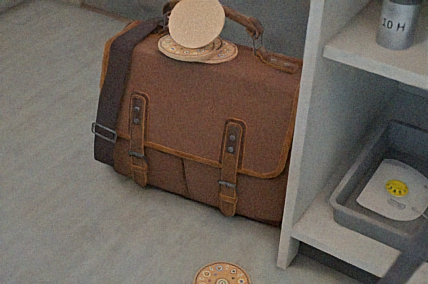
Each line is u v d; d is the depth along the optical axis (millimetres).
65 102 1511
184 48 1055
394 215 1067
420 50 843
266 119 1047
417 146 1209
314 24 816
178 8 1075
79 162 1334
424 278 970
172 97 1105
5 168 1313
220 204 1173
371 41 860
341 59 845
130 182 1288
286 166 1084
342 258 1017
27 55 1682
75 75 1608
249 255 1138
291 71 1049
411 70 801
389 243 1011
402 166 1163
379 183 1124
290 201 1014
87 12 1891
